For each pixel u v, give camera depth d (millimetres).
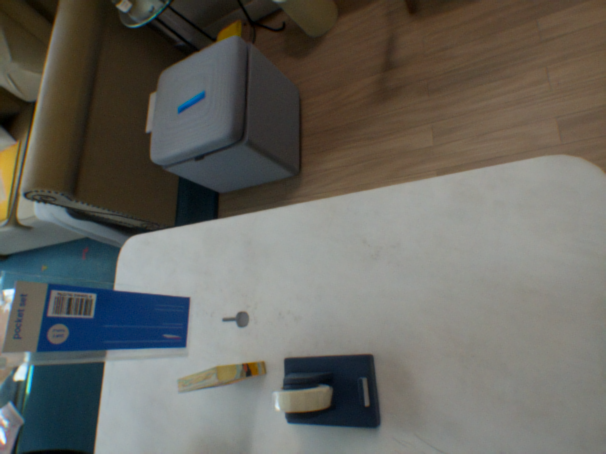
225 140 1172
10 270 2598
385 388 422
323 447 443
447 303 408
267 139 1283
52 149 1331
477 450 364
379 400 422
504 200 401
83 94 1440
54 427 1940
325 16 1514
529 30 1151
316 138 1483
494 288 388
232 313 558
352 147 1388
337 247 493
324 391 380
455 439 376
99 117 1522
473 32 1244
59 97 1382
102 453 637
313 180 1446
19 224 1842
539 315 363
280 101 1391
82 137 1439
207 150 1234
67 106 1385
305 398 368
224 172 1408
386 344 432
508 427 355
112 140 1558
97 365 1867
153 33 1822
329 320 475
